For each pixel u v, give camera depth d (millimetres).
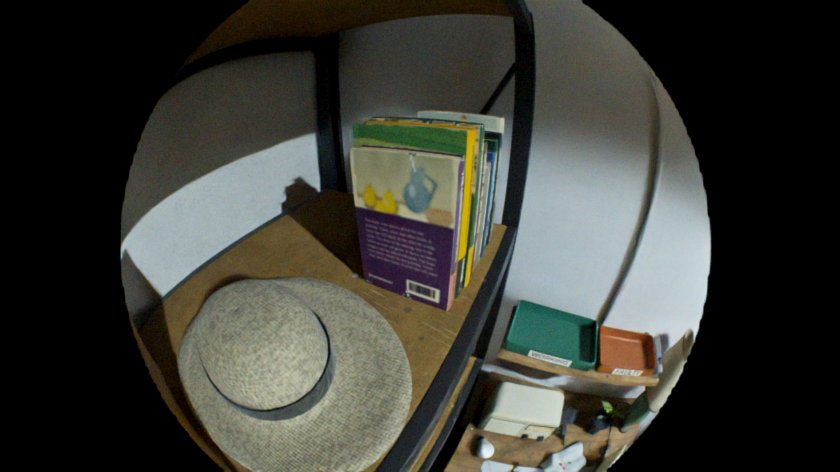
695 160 291
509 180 569
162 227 389
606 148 503
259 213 667
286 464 182
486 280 456
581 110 492
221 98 439
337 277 466
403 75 648
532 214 685
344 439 225
